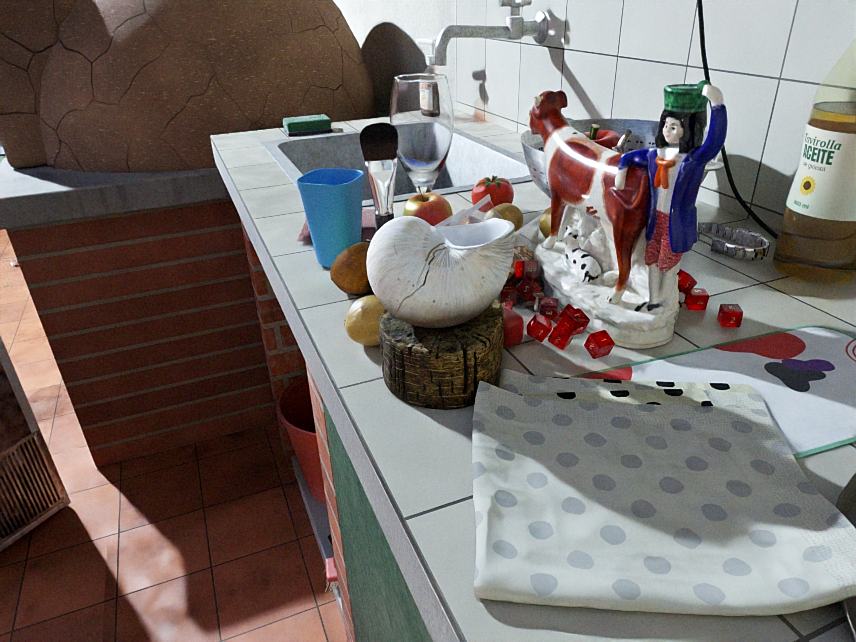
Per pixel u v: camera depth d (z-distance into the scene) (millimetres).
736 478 387
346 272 610
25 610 1340
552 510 369
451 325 460
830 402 459
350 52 1730
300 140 1284
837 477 392
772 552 334
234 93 1472
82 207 1403
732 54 775
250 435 1840
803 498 367
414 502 384
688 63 841
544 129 603
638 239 525
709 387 478
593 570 328
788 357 513
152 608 1335
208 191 1492
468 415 459
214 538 1500
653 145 852
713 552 339
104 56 1417
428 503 383
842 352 518
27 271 1445
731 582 318
